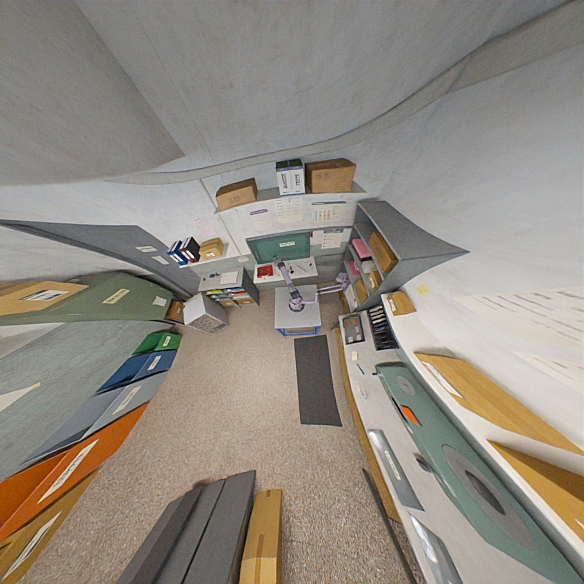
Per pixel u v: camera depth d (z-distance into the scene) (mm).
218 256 1671
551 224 634
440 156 846
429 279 894
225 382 2057
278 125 823
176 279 2533
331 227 1661
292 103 778
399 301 1010
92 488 1874
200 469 1687
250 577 1301
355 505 1458
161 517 1597
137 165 643
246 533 1446
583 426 718
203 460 1706
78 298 1626
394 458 997
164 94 786
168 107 807
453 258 778
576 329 644
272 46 703
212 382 2078
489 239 705
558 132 648
